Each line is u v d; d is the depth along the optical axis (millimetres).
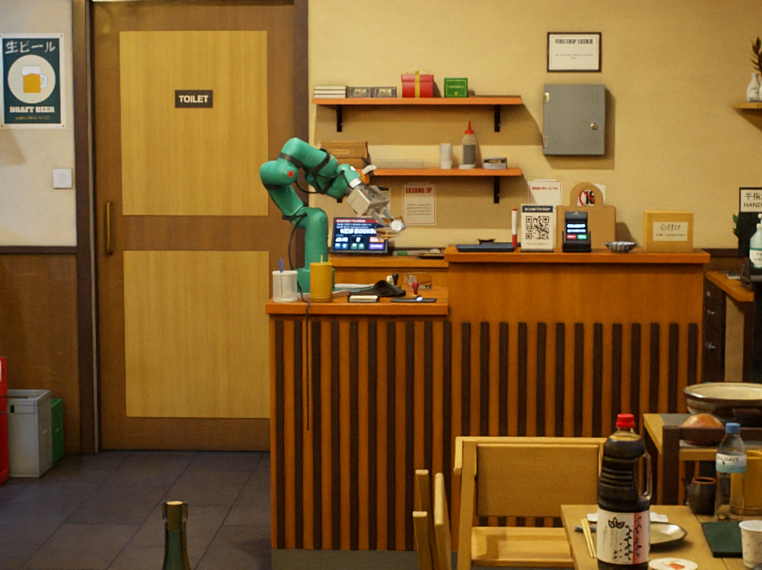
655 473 3947
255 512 6174
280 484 5316
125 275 7186
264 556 5566
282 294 5301
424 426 5269
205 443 7258
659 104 6902
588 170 6950
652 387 5215
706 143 6910
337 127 6982
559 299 5210
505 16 6894
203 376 7219
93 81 7083
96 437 7232
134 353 7224
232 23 7038
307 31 6931
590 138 6856
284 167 5282
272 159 7096
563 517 3375
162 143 7110
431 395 5256
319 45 6949
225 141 7094
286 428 5306
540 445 3637
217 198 7125
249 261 7149
